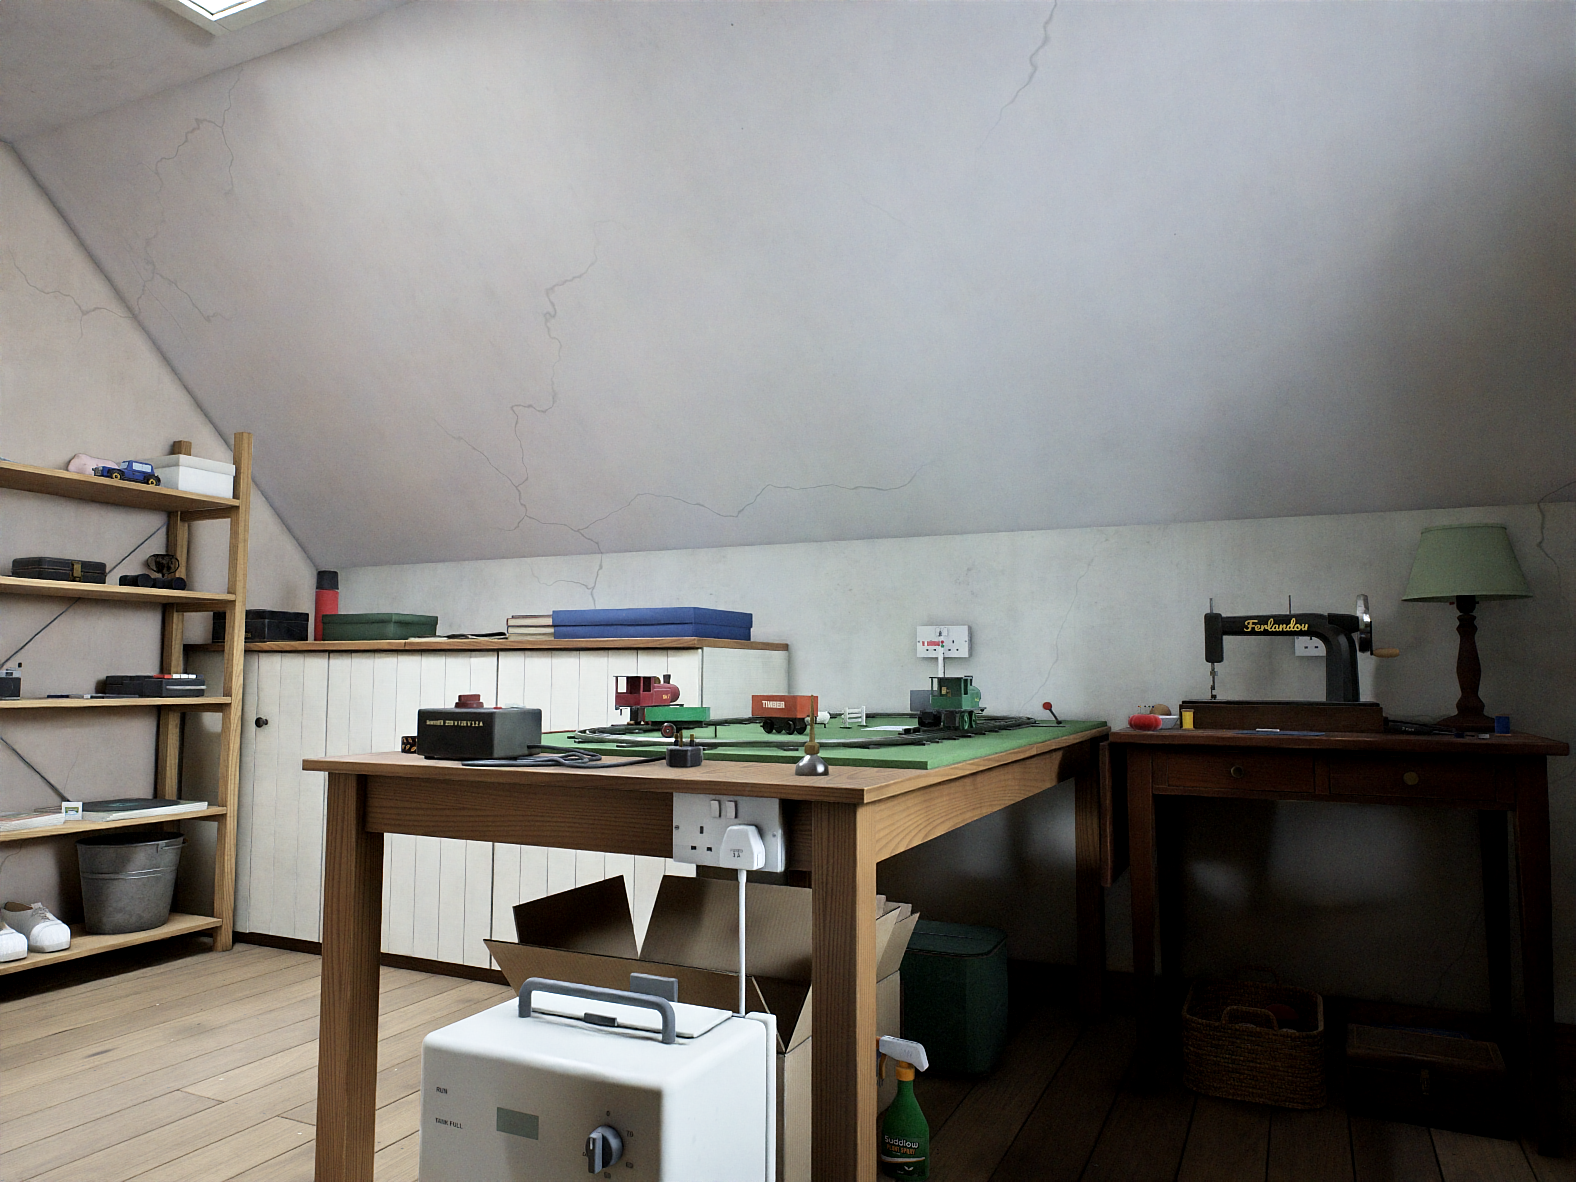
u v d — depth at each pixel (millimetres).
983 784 1820
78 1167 1867
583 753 1609
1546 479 2407
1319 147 2111
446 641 3099
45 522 3230
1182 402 2557
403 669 3187
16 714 3142
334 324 3243
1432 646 2520
